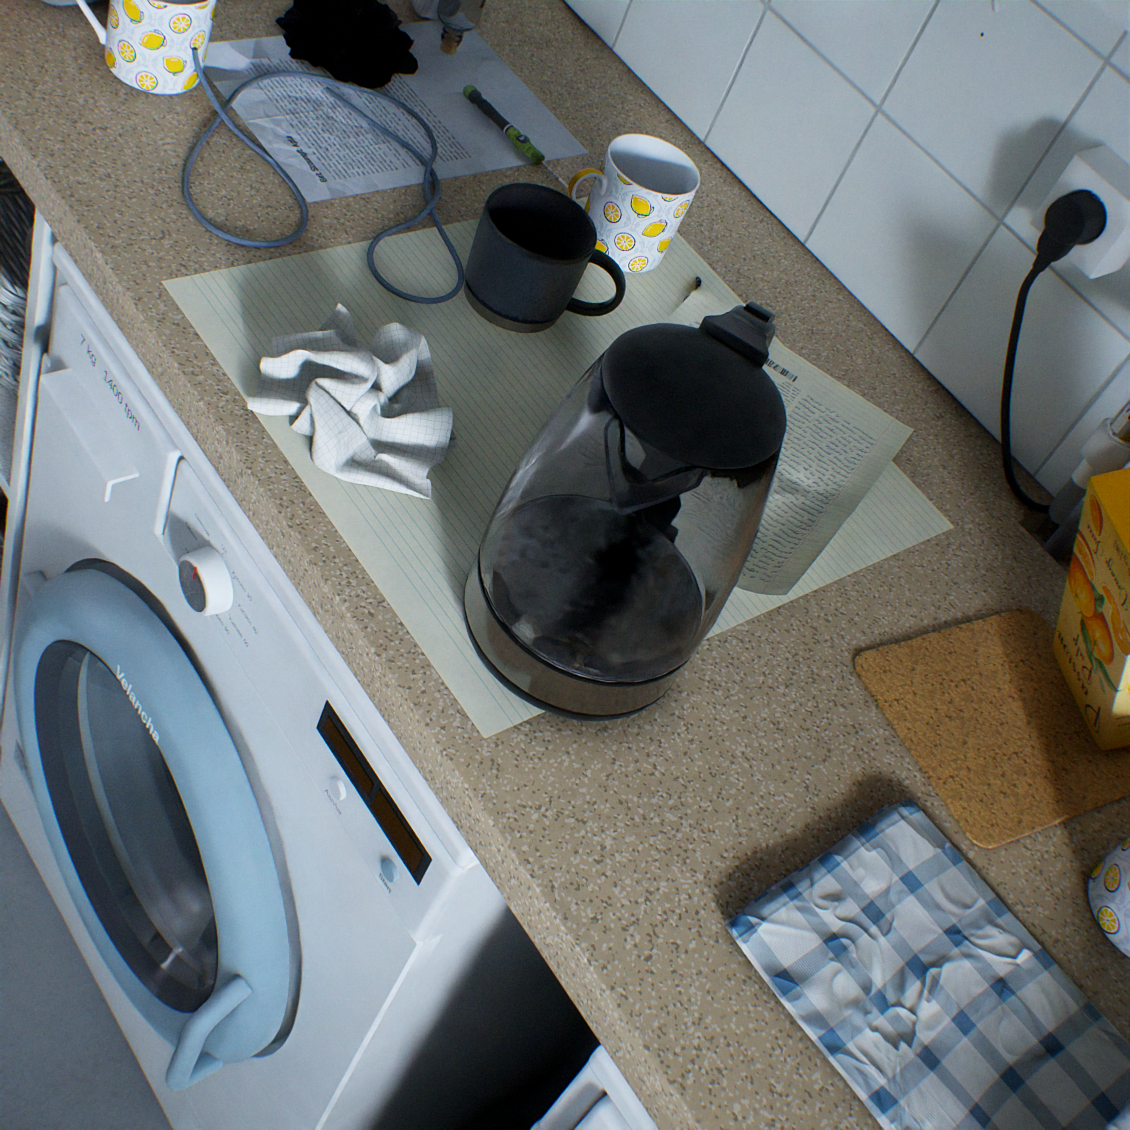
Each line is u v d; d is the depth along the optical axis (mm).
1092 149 1131
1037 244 1140
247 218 1181
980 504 1228
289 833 1163
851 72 1305
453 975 1162
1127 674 993
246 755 1210
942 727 1050
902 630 1104
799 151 1372
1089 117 1148
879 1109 839
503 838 887
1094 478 971
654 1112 838
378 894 1072
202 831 1175
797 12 1332
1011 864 992
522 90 1424
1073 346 1210
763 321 899
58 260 1205
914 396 1297
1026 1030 900
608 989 844
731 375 839
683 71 1455
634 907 883
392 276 1189
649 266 1287
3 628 1598
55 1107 1598
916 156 1276
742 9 1379
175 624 1249
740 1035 851
